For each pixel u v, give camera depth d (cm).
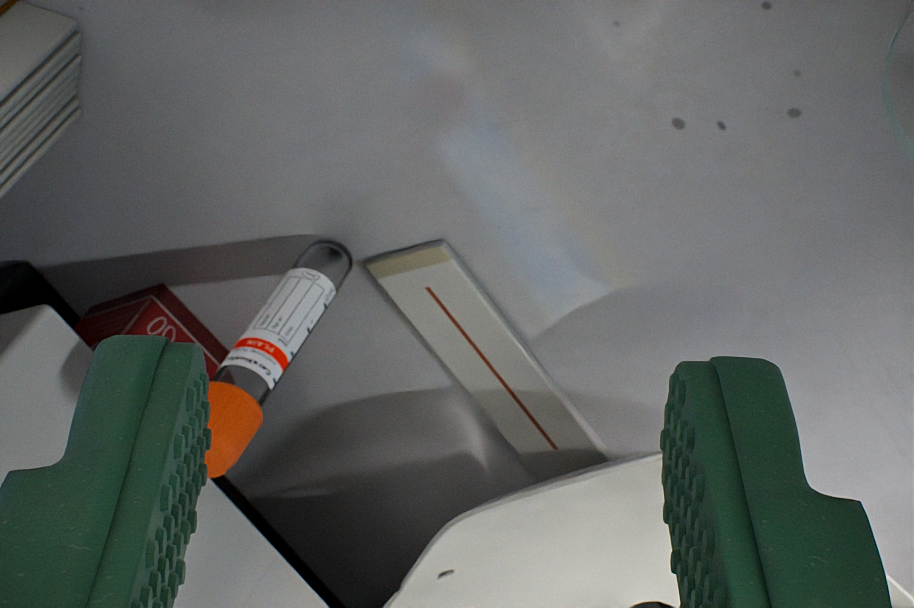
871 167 34.5
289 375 45.8
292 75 37.9
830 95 33.6
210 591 42.7
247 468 49.7
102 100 40.5
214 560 43.0
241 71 38.3
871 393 39.1
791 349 38.9
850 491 41.8
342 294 42.7
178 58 38.6
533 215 38.6
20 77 36.9
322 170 39.7
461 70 36.2
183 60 38.6
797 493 15.6
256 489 50.3
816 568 14.6
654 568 45.5
